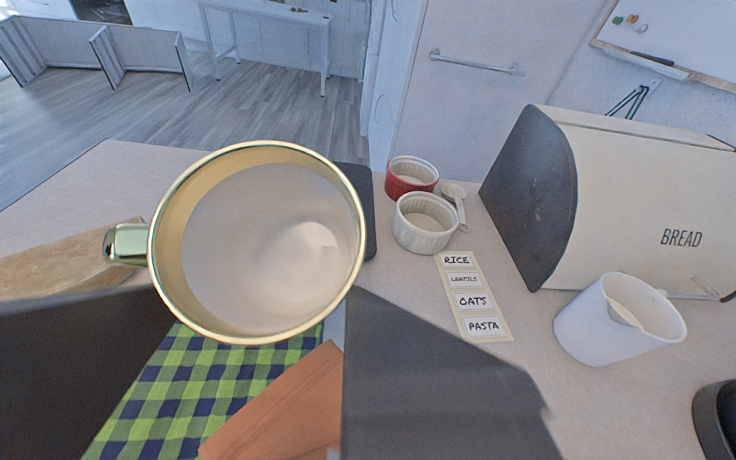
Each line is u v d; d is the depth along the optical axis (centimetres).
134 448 18.9
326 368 24.5
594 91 87.3
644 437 25.1
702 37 60.7
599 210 31.0
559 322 30.9
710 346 34.0
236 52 336.1
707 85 60.0
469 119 111.5
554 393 26.6
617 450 23.9
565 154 31.3
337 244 18.8
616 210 31.4
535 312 33.2
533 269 34.8
